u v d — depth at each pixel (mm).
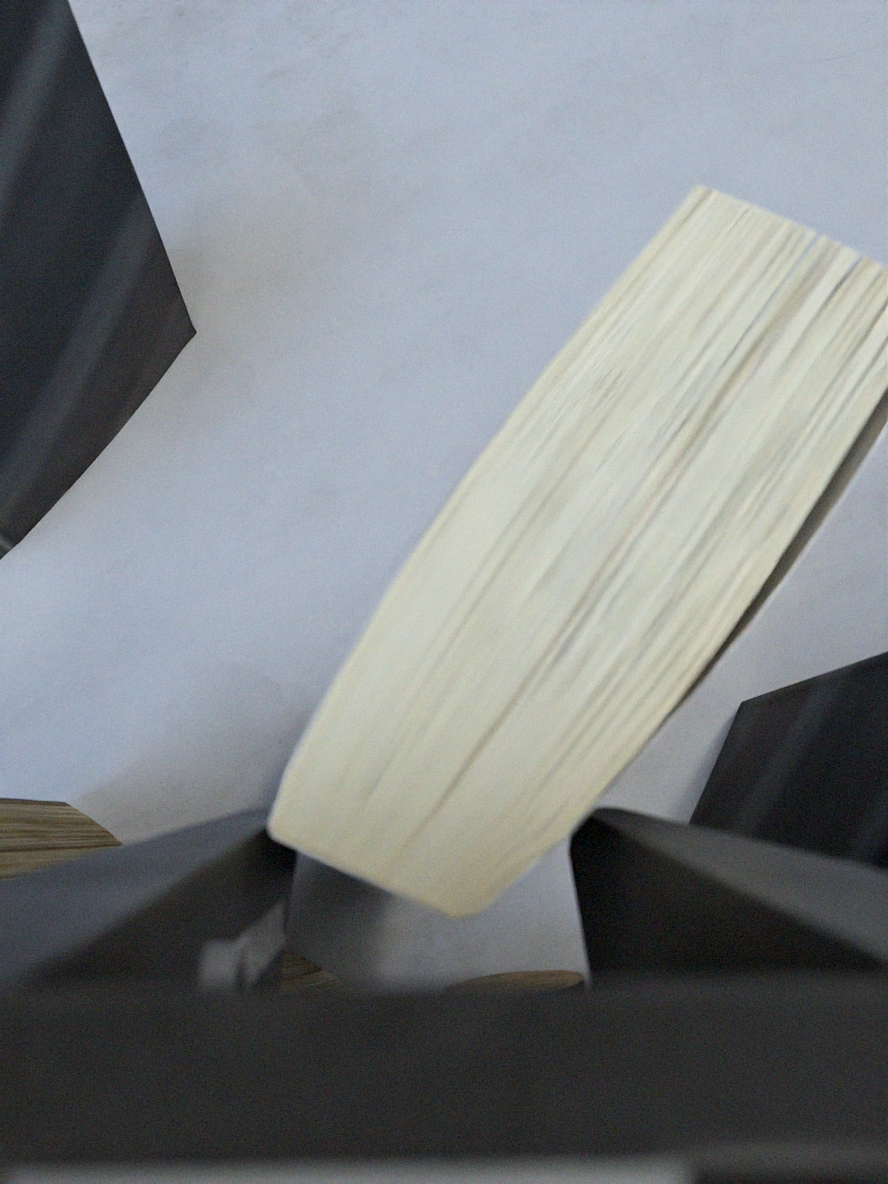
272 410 311
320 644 291
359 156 339
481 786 110
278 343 317
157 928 64
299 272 325
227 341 316
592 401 124
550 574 117
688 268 130
